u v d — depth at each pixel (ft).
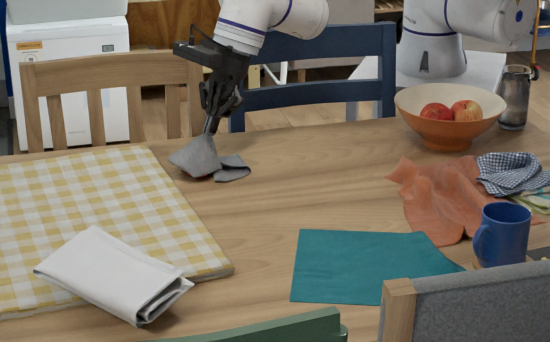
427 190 6.001
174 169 6.519
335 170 6.491
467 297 4.146
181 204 5.916
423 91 7.127
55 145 7.130
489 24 7.696
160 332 4.742
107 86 7.114
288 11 6.296
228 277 5.221
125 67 7.091
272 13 6.231
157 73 7.150
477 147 6.840
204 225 5.680
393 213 5.906
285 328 4.055
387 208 5.969
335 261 5.365
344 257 5.406
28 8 12.381
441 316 4.154
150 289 4.684
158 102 14.749
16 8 12.334
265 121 14.005
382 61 7.460
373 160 6.640
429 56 8.325
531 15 7.873
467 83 8.239
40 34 12.249
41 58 12.376
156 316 4.657
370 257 5.404
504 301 4.201
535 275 4.207
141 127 7.265
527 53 16.943
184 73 7.184
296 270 5.278
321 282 5.161
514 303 4.218
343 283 5.150
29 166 6.427
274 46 7.284
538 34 15.353
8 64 13.877
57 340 4.679
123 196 6.055
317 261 5.366
